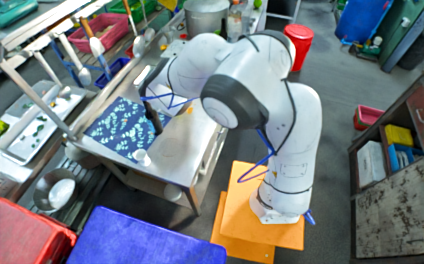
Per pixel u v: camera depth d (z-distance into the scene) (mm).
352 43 2535
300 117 309
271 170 478
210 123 925
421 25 1830
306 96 312
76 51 1181
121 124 934
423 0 1769
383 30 2524
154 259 520
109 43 1180
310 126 320
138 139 881
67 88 731
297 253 1247
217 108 300
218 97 289
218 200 1496
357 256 1108
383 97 2098
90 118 966
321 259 1212
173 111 666
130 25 1348
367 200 1196
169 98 645
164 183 1345
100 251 529
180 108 660
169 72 461
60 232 584
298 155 376
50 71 654
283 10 2952
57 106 1022
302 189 448
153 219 1418
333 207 1417
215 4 1223
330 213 1392
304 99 310
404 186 918
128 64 1142
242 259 1246
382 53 2456
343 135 1804
